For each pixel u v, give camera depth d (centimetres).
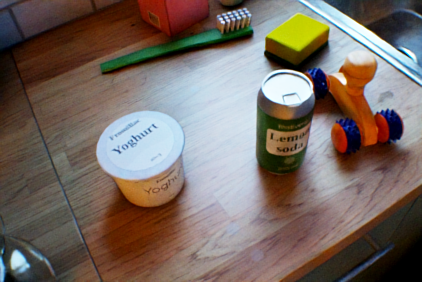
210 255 41.5
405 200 45.6
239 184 47.0
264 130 41.4
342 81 49.8
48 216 46.1
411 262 127.9
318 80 51.6
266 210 44.4
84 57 65.7
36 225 45.4
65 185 48.9
